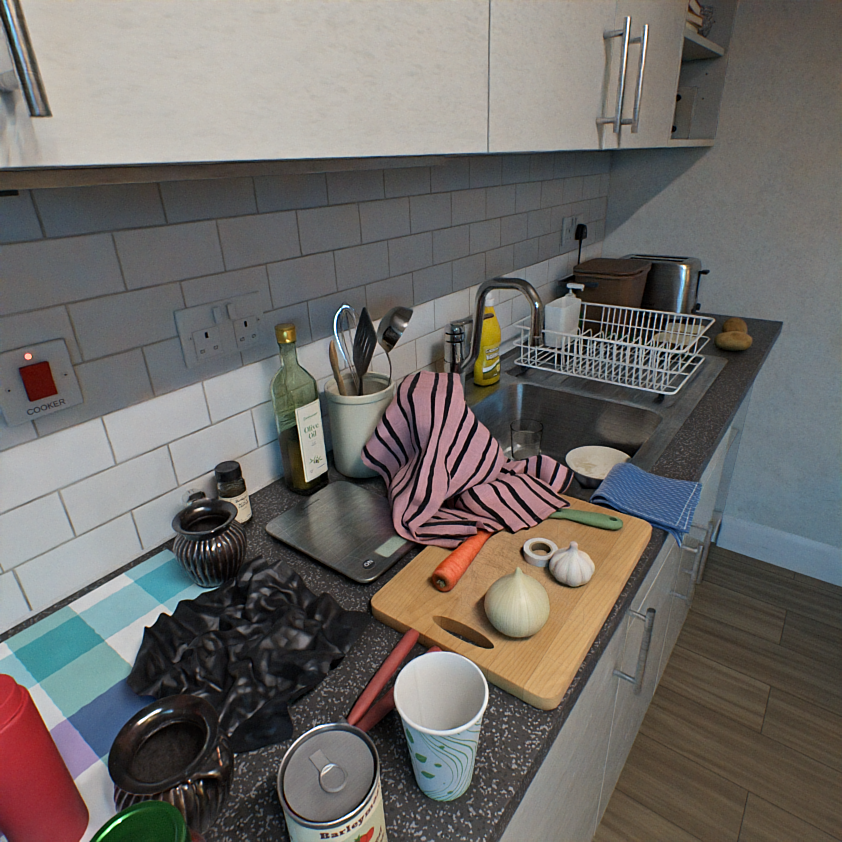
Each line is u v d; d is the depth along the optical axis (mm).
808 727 1475
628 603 729
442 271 1265
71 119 354
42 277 640
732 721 1499
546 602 616
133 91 379
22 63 295
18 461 663
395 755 528
